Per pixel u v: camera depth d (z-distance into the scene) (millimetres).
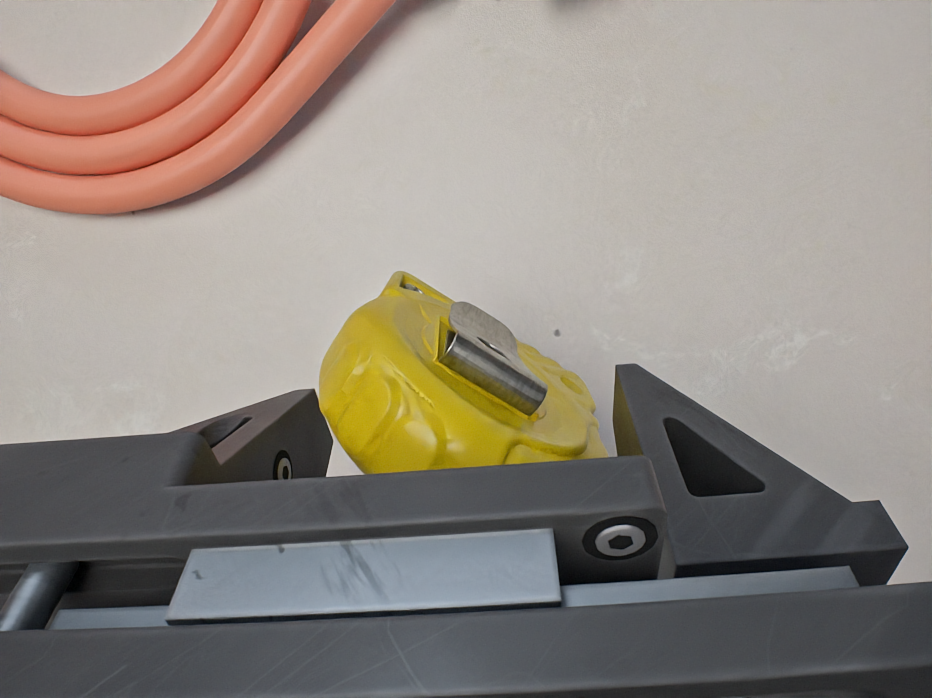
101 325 215
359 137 204
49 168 198
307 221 208
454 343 105
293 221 208
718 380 208
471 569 60
